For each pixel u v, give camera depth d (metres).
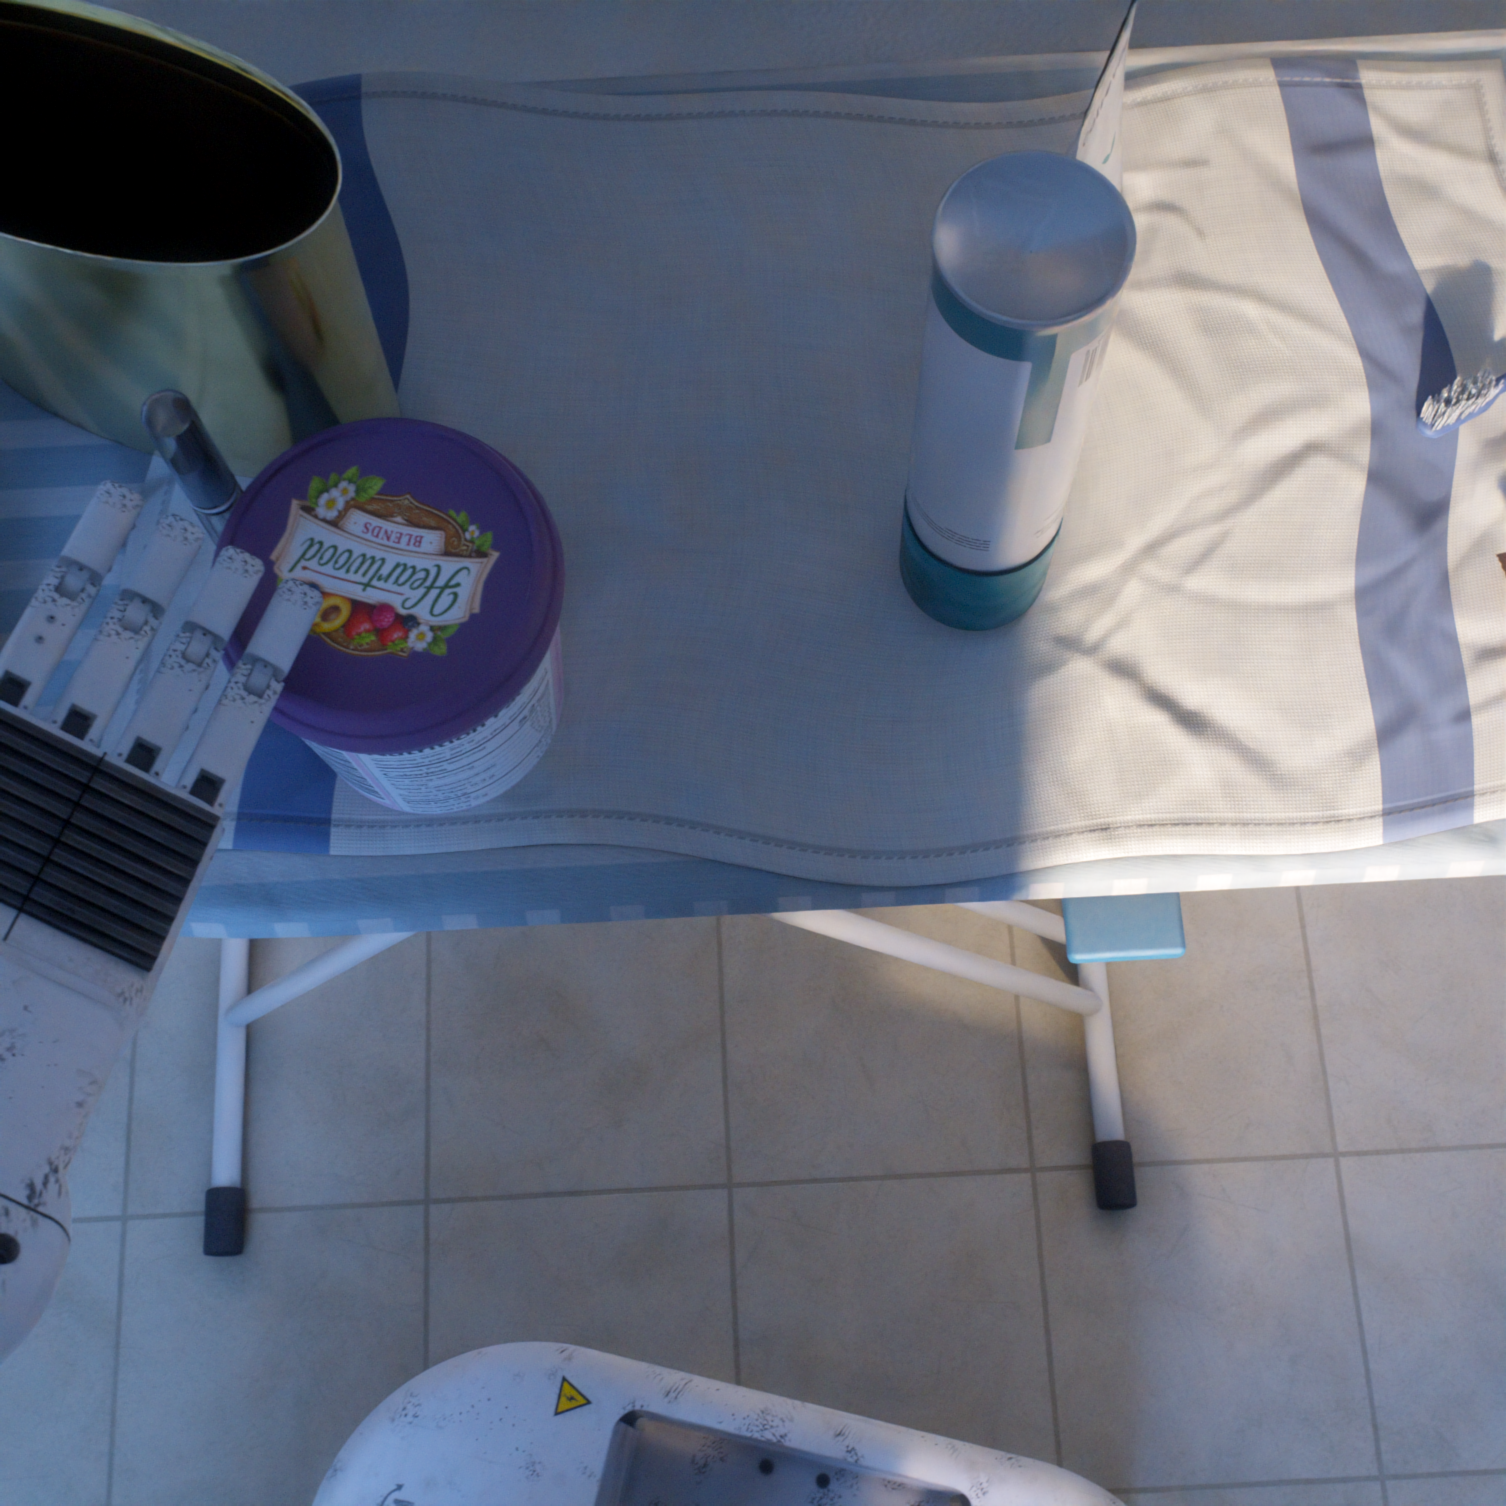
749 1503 1.292
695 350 0.817
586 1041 1.617
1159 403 0.805
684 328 0.821
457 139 0.853
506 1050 1.616
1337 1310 1.535
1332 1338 1.528
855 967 1.632
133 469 0.805
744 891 0.743
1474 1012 1.610
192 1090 1.610
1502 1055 1.598
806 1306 1.544
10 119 0.750
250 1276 1.560
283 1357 1.539
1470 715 0.757
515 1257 1.561
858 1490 1.293
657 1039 1.616
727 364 0.815
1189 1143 1.580
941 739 0.759
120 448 0.809
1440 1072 1.594
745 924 1.646
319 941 1.649
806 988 1.627
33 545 0.795
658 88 0.862
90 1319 1.552
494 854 0.748
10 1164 0.450
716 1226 1.566
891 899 0.746
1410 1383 1.516
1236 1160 1.574
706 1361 1.532
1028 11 0.950
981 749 0.757
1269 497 0.790
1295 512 0.787
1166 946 0.776
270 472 0.672
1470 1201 1.560
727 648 0.773
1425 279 0.821
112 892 0.555
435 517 0.668
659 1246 1.561
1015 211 0.590
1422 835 0.743
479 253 0.835
